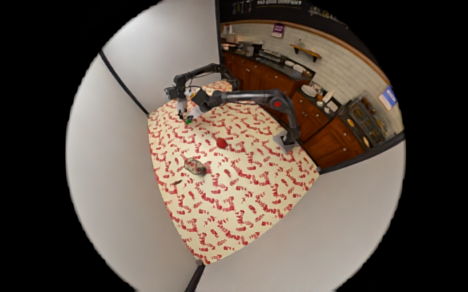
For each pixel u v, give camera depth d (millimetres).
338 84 714
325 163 1079
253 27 999
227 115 746
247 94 342
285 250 221
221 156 601
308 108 1031
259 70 1195
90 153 129
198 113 468
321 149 1067
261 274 167
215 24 416
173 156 596
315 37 509
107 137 235
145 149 552
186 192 504
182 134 670
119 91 361
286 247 232
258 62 1074
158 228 302
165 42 371
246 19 912
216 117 737
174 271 183
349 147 672
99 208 102
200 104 401
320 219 239
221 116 741
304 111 1112
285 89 1062
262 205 482
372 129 475
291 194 502
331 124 784
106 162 202
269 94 323
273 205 480
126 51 222
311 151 1250
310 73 953
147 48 323
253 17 802
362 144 503
